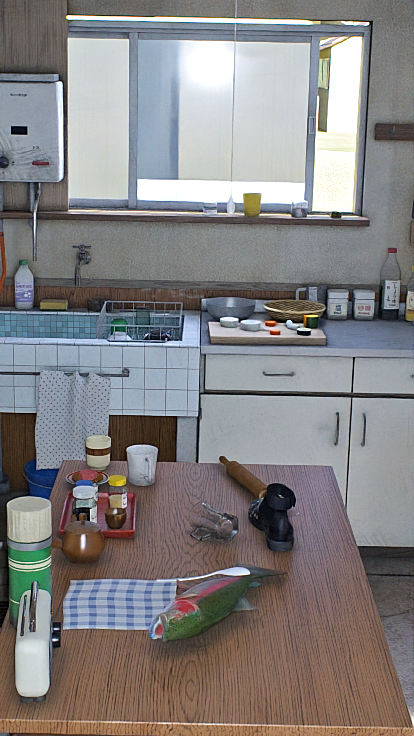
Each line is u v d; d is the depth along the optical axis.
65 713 1.929
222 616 2.199
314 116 4.496
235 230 4.565
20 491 4.813
